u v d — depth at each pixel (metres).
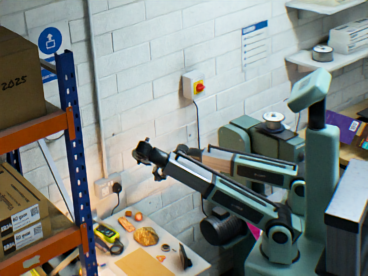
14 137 1.848
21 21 2.506
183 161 2.366
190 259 2.615
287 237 2.227
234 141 3.129
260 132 3.044
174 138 3.163
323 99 2.203
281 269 2.265
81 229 2.079
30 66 1.865
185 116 3.170
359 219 2.091
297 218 2.315
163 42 2.968
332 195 2.286
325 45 3.588
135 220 2.918
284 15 3.411
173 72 3.053
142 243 2.735
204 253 3.506
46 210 2.044
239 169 2.643
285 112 3.617
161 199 3.216
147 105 3.006
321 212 2.334
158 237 2.760
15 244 2.000
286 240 2.233
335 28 3.478
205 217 3.258
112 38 2.791
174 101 3.101
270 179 2.588
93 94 2.803
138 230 2.793
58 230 2.088
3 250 1.981
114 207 2.999
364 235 2.384
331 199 2.208
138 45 2.886
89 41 2.721
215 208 3.253
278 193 2.951
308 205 2.358
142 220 2.912
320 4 3.262
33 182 2.730
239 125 3.135
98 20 2.722
